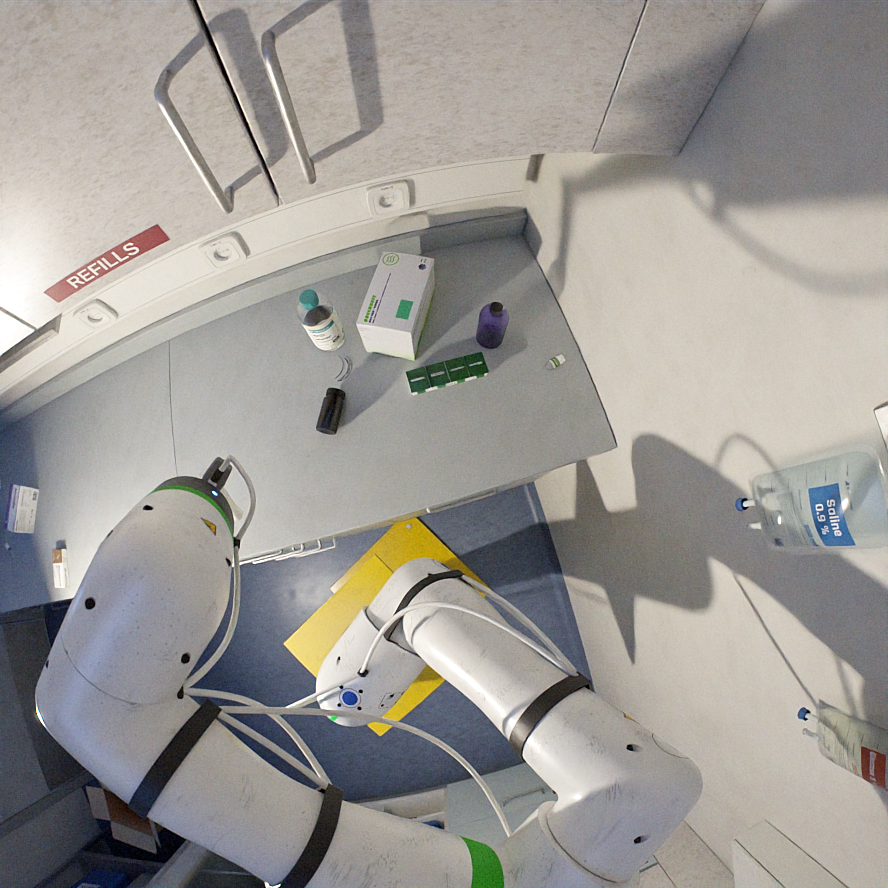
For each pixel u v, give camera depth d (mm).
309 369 848
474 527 1663
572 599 1471
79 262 266
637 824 197
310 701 643
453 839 235
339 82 220
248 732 238
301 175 301
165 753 173
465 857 215
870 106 133
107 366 837
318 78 211
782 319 322
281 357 854
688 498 603
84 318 604
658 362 591
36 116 130
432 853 208
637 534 824
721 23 181
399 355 841
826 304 259
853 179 179
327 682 507
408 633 496
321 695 501
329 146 280
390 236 850
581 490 1110
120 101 157
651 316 568
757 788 430
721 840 525
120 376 847
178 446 808
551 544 1578
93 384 843
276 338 865
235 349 860
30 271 237
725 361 437
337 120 256
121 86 148
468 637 429
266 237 663
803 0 126
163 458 801
